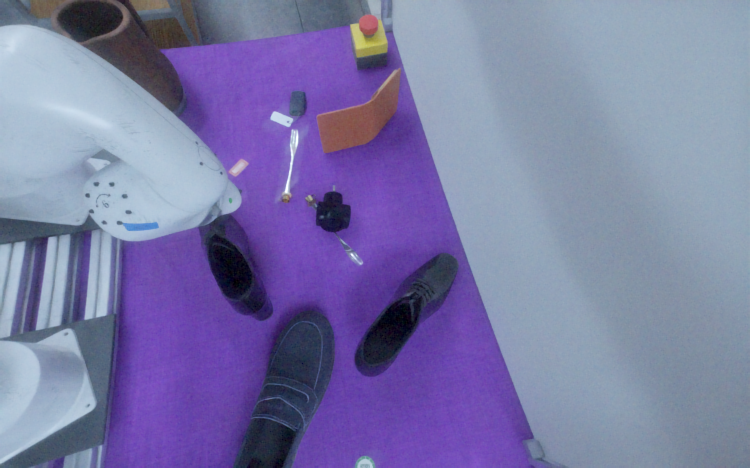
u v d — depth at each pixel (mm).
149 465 553
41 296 615
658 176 265
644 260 290
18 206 613
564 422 461
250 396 581
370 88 815
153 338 617
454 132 604
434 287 587
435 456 549
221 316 628
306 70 835
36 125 288
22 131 290
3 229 652
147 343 614
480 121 504
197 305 636
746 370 244
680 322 275
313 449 553
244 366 597
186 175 340
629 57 272
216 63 841
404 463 546
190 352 607
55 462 559
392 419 566
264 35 1874
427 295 546
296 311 629
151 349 611
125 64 656
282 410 492
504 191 474
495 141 473
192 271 659
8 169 317
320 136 701
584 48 308
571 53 322
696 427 287
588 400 401
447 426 562
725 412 264
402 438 557
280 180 729
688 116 241
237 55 850
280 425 546
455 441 555
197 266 662
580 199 340
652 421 325
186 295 643
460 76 543
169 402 581
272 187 723
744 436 258
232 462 550
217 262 658
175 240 682
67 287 626
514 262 487
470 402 574
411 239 678
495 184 495
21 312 625
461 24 513
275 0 1960
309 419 531
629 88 275
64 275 628
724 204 232
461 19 511
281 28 1891
